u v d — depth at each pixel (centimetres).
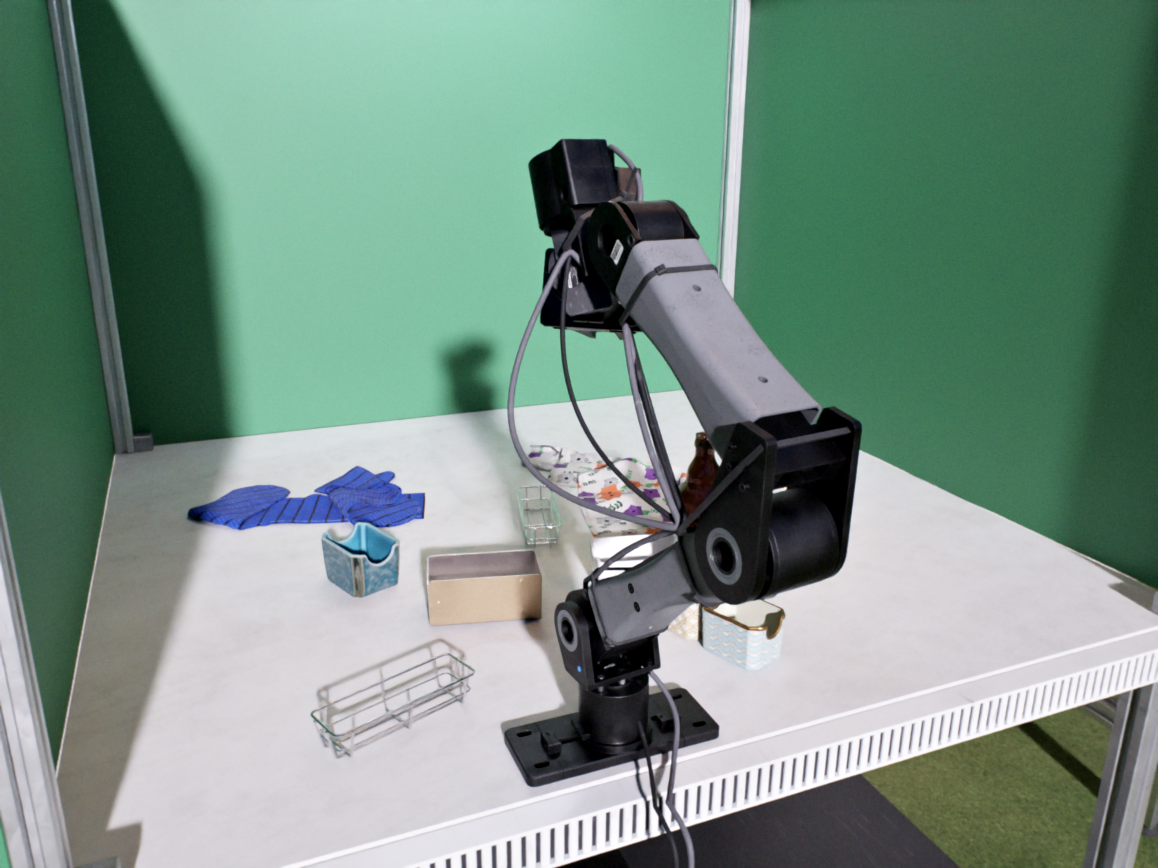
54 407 101.9
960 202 138.0
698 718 87.3
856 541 128.4
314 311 168.2
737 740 85.8
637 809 79.0
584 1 171.6
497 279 180.1
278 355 167.9
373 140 163.9
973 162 134.9
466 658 98.7
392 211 168.7
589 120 178.4
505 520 134.0
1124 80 112.2
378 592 112.6
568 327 86.1
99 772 80.6
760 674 96.4
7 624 57.7
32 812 62.3
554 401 192.4
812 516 59.8
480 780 80.1
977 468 140.6
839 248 164.8
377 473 151.8
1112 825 119.3
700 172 190.8
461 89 167.4
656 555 71.8
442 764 82.1
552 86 173.7
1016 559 123.5
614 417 183.4
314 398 172.7
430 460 158.1
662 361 199.9
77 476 112.9
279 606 109.0
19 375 84.7
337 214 165.1
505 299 181.9
